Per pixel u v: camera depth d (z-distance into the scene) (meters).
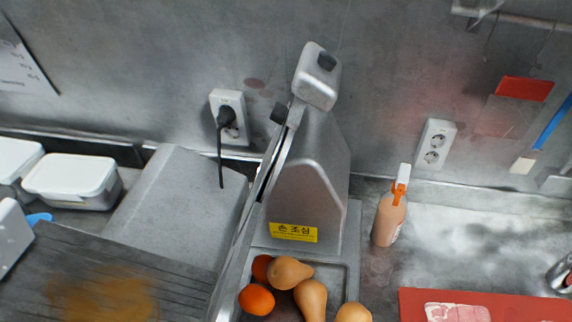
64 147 0.815
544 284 0.800
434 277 0.772
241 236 0.420
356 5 0.541
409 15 0.548
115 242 0.477
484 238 0.867
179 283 0.500
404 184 0.606
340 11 0.549
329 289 0.647
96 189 0.707
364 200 0.898
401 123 0.722
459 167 0.818
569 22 0.544
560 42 0.570
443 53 0.596
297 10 0.551
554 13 0.535
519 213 0.931
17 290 0.390
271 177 0.437
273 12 0.554
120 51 0.624
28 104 0.734
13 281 0.392
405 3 0.535
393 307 0.712
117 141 0.809
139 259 0.484
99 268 0.449
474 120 0.706
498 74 0.622
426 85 0.647
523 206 0.905
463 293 0.738
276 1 0.541
